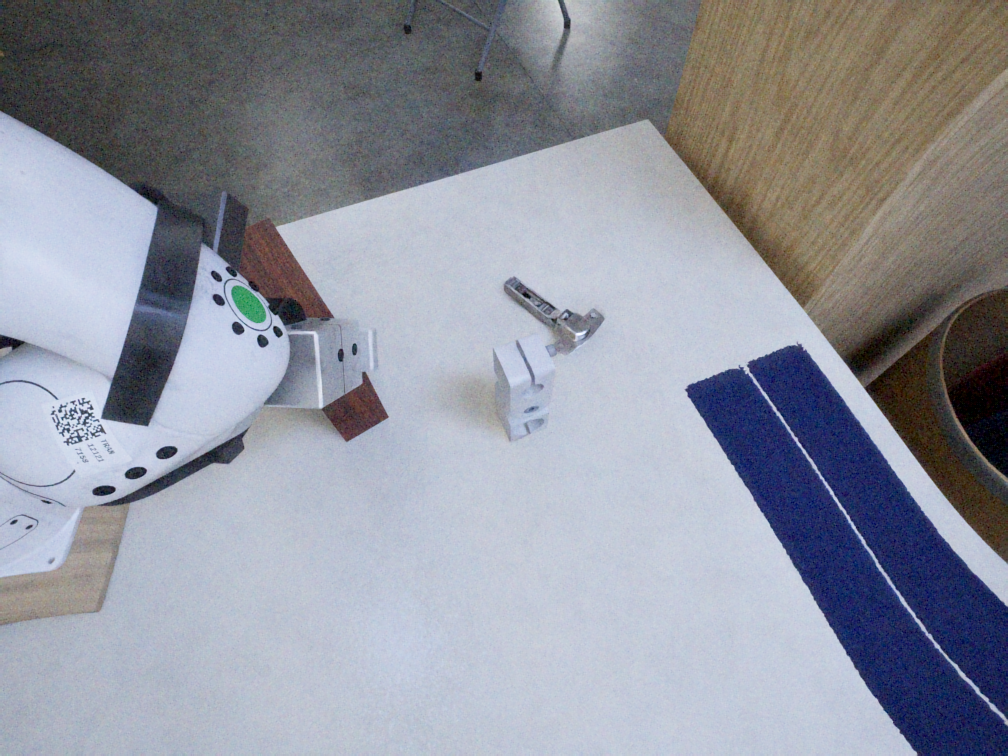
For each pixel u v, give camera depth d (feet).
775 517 1.595
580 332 1.800
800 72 1.702
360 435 1.728
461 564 1.540
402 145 6.035
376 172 5.836
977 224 2.079
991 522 2.269
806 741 1.325
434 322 1.932
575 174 2.280
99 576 1.491
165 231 0.633
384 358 1.862
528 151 5.980
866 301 2.337
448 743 1.333
